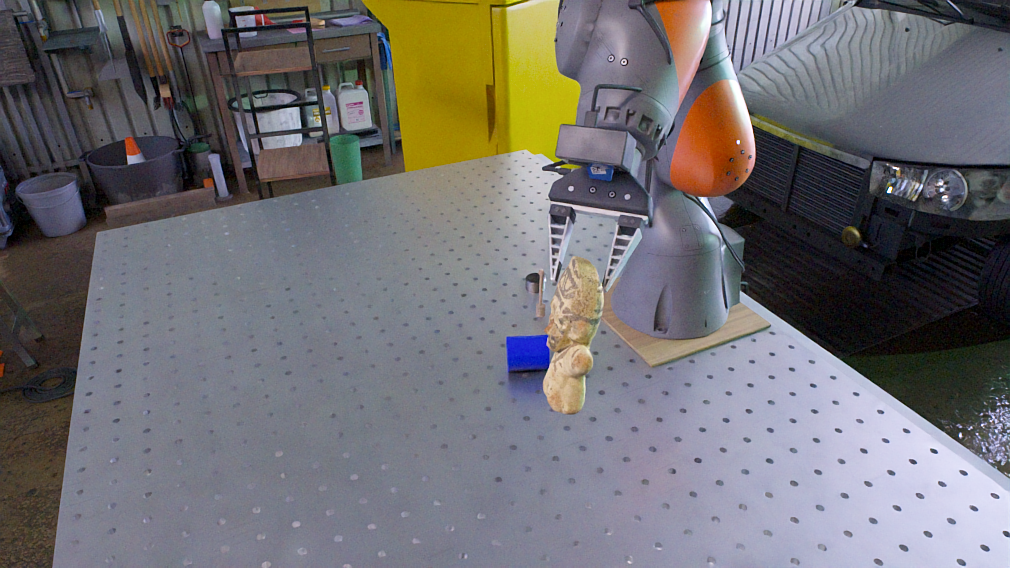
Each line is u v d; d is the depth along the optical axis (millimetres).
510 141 2495
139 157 3650
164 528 956
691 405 1153
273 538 939
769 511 958
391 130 4269
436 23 2434
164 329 1385
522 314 1402
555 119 2740
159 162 3567
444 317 1399
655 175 1219
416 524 955
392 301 1468
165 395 1206
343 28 3655
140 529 955
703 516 954
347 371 1254
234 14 2139
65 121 3610
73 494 1012
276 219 1819
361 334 1354
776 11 5429
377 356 1291
